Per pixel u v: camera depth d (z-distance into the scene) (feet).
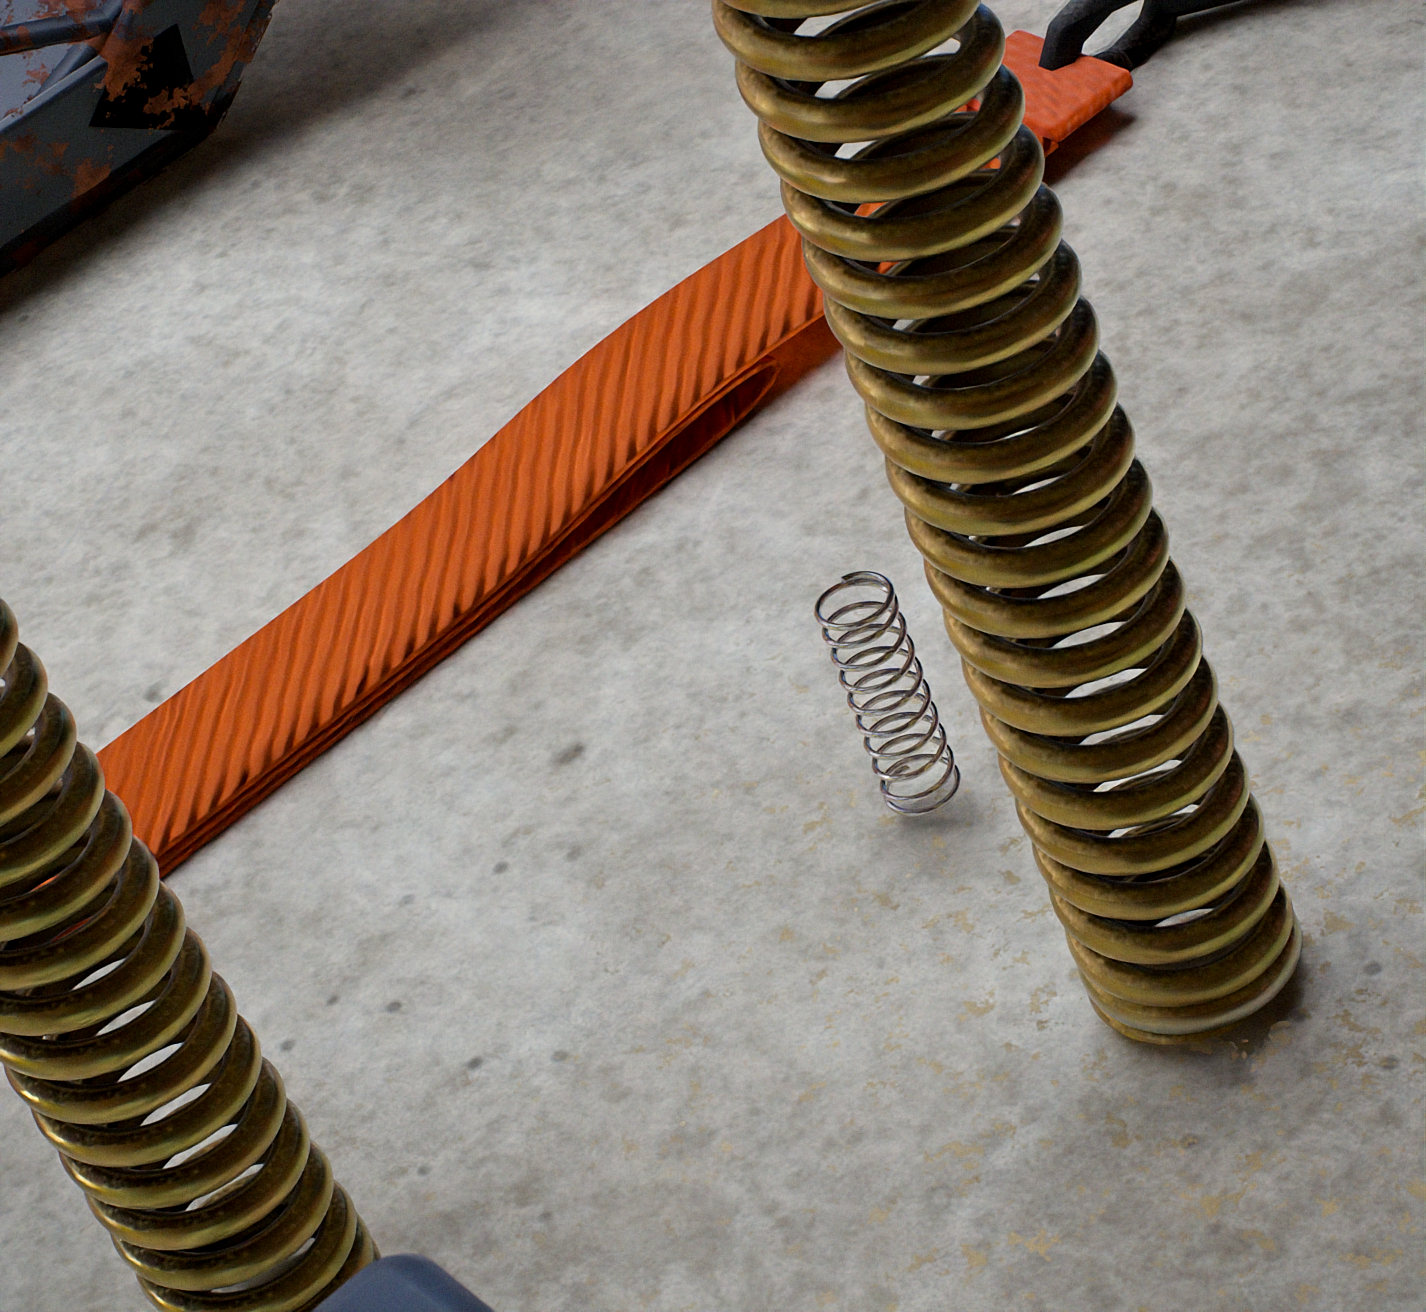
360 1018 1.733
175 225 2.231
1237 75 2.030
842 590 1.838
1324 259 1.904
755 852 1.732
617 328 1.989
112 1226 1.539
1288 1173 1.519
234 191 2.238
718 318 1.969
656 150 2.141
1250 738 1.674
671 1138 1.627
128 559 2.022
